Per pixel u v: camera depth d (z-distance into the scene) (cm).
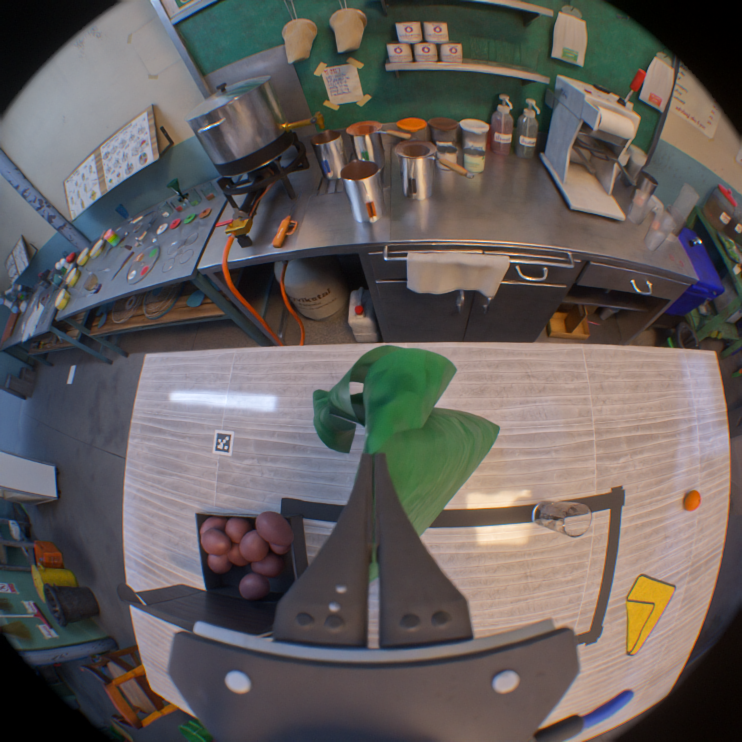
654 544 38.3
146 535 61.7
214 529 51.4
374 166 71.4
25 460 140.3
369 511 9.9
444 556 50.8
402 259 79.3
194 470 65.9
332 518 57.3
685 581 29.0
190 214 114.8
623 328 119.8
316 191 93.2
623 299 99.5
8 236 103.7
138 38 31.9
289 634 5.5
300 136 96.4
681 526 36.7
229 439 67.0
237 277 140.5
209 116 56.0
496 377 61.0
